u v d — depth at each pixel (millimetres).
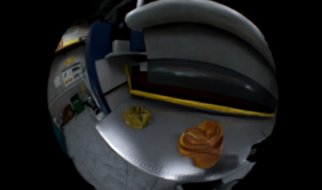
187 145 123
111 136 157
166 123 227
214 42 143
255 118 116
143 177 367
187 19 98
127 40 215
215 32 115
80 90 1240
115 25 123
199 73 1541
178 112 274
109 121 211
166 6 67
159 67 1859
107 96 236
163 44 219
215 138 112
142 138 173
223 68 188
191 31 151
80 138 452
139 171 443
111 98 258
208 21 77
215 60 184
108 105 252
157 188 225
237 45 95
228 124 178
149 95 303
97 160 329
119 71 275
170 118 247
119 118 234
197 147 109
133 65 356
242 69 135
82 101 1355
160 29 177
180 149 132
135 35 295
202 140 120
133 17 101
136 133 186
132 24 126
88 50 112
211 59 189
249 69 109
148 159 116
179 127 210
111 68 229
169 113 271
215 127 139
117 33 153
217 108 211
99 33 108
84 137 545
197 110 277
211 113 251
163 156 126
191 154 105
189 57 221
